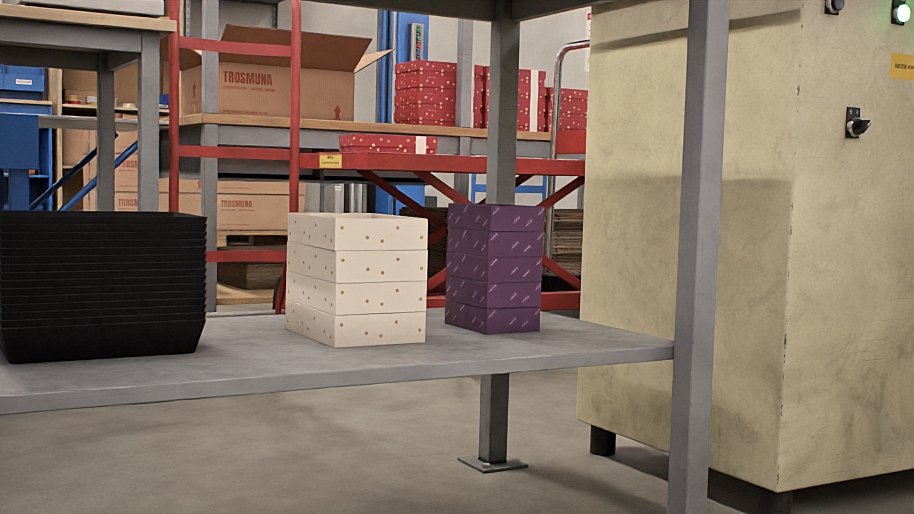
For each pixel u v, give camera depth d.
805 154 1.522
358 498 1.669
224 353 1.273
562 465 1.896
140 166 2.297
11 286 1.147
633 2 1.829
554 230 3.805
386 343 1.372
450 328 1.538
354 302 1.344
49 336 1.172
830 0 1.509
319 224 1.372
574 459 1.939
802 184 1.525
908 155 1.637
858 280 1.603
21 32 2.147
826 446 1.598
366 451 1.957
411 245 1.377
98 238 1.189
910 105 1.629
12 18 2.135
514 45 1.819
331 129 3.220
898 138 1.622
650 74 1.792
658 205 1.779
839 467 1.617
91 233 1.183
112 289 1.200
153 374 1.129
